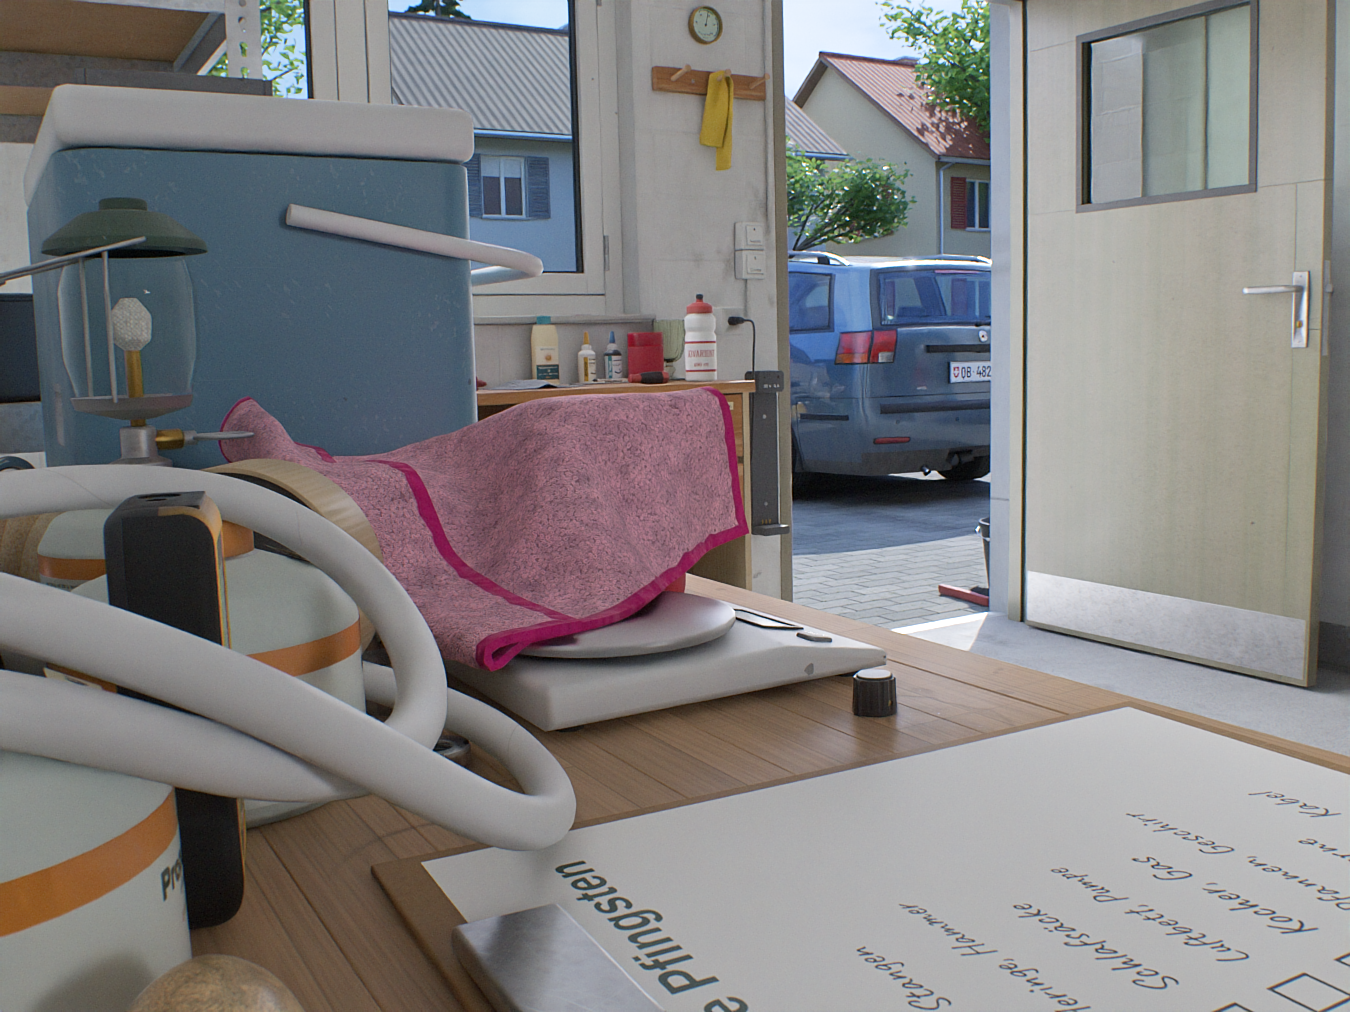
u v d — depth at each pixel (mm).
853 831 384
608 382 2961
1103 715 493
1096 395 3681
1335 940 302
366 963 314
